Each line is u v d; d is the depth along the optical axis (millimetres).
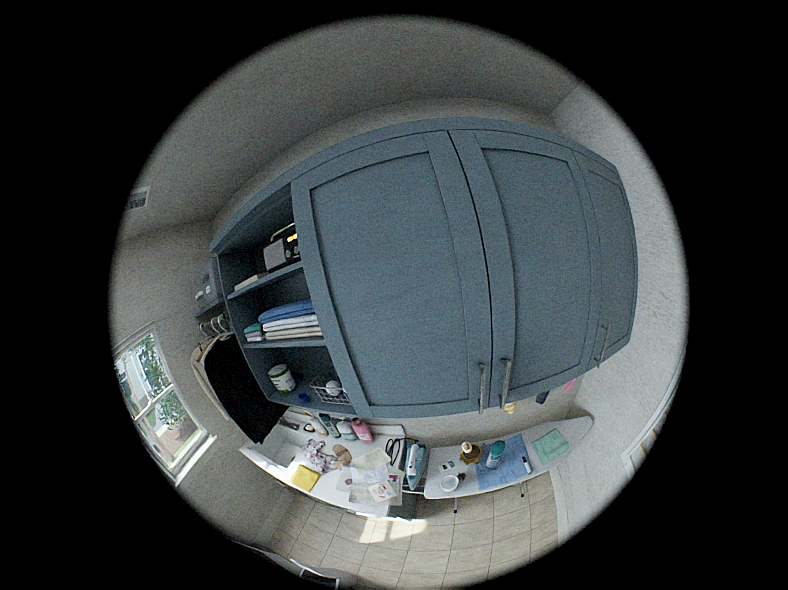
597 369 544
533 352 394
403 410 500
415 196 347
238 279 685
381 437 974
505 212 321
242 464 604
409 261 389
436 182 330
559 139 187
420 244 375
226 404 499
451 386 458
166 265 391
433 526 577
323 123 524
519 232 327
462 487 513
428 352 440
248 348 697
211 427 534
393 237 380
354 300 433
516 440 672
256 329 643
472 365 422
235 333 638
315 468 693
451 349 428
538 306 362
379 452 851
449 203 333
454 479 555
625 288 254
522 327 383
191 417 404
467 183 322
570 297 335
